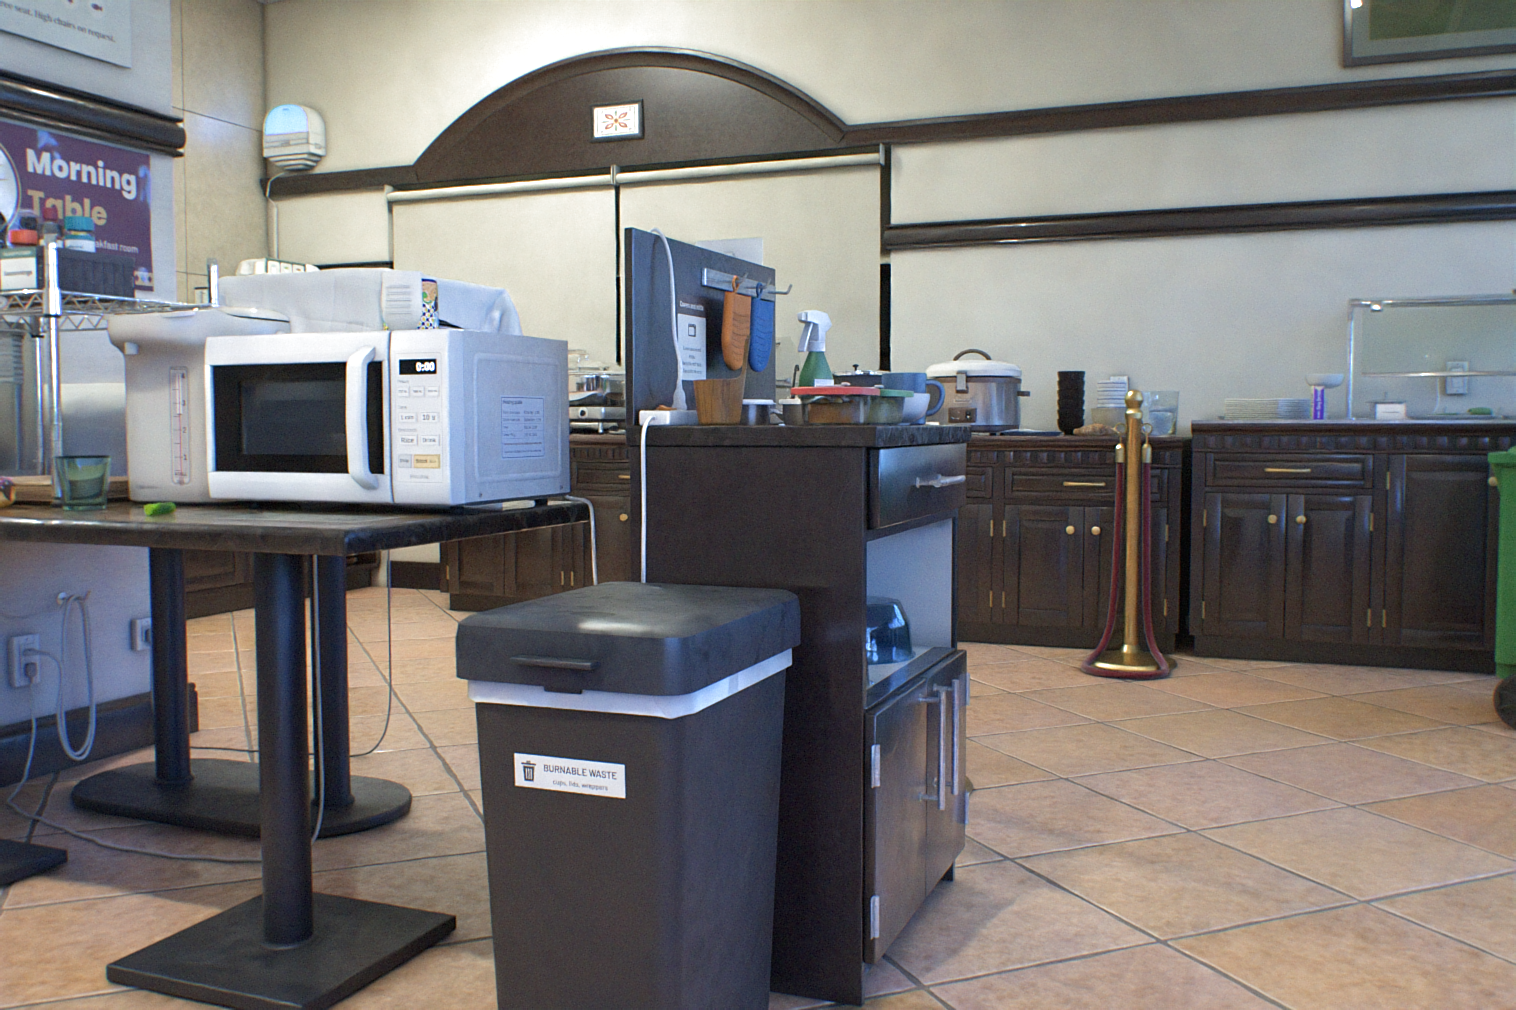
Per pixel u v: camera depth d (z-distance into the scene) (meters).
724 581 1.974
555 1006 1.617
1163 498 4.793
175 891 2.407
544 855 1.602
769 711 1.798
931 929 2.228
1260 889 2.409
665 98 6.113
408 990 1.989
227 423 2.057
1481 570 4.409
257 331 2.200
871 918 1.906
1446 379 5.002
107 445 2.783
